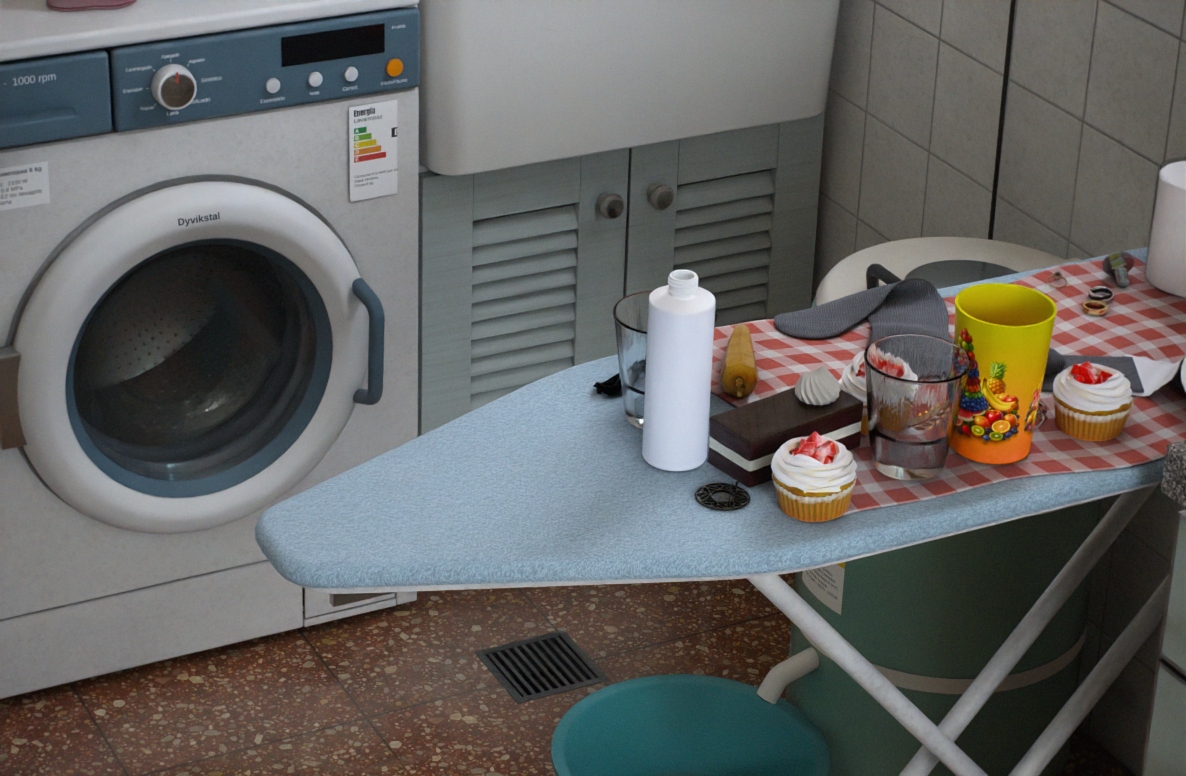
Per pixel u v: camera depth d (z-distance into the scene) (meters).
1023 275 2.572
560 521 2.139
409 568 2.077
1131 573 3.294
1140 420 2.318
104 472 3.290
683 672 3.536
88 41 3.092
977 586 3.055
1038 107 3.291
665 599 3.693
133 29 3.112
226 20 3.159
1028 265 3.142
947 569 3.047
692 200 3.655
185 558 3.443
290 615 3.556
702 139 3.616
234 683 3.482
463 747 3.373
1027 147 3.326
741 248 3.724
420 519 2.135
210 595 3.486
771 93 3.587
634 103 3.493
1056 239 3.307
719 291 3.738
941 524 2.169
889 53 3.562
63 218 3.173
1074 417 2.272
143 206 3.182
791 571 2.134
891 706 2.452
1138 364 2.409
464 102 3.377
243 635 3.535
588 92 3.453
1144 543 3.260
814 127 3.692
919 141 3.536
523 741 3.388
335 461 3.486
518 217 3.550
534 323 3.618
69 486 3.271
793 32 3.558
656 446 2.207
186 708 3.430
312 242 3.283
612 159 3.563
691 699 3.311
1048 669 3.149
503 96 3.398
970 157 3.439
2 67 3.058
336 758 3.344
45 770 3.305
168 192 3.196
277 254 3.280
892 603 3.086
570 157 3.487
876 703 3.151
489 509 2.152
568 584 2.107
